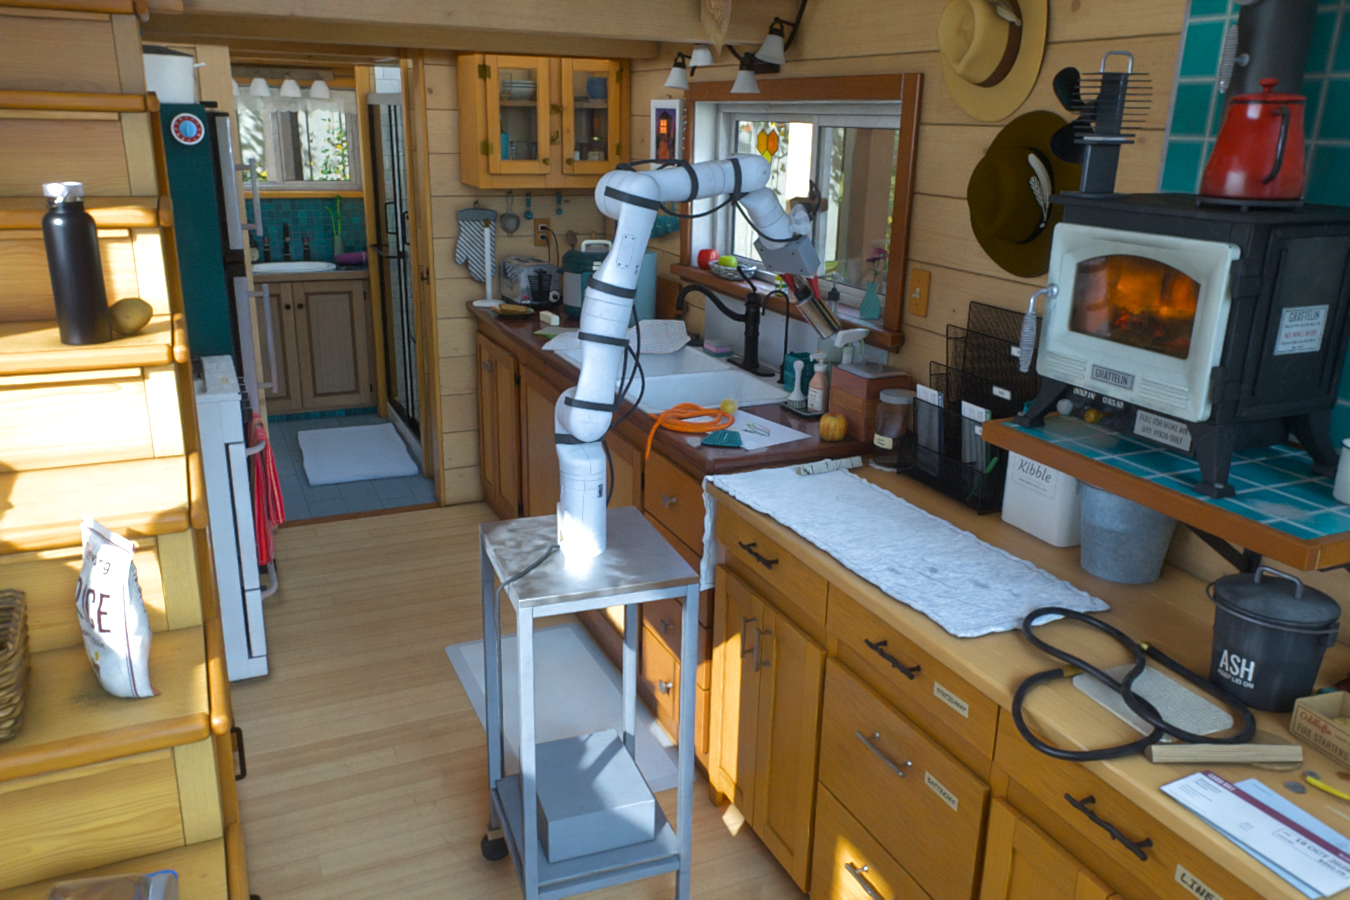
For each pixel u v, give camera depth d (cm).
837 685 205.3
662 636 292.1
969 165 246.7
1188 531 202.2
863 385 262.5
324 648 345.3
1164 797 135.0
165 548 153.2
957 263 254.0
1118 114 166.2
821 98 296.2
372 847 253.5
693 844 256.6
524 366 389.0
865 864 203.1
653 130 399.8
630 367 366.0
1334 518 145.8
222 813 149.6
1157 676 163.4
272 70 574.2
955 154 250.7
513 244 449.8
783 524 221.4
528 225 450.2
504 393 420.6
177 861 137.3
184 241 329.2
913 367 273.9
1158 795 135.4
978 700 166.7
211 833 141.0
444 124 424.3
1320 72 166.8
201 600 166.9
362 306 586.2
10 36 213.8
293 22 341.6
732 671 249.8
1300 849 125.6
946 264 257.7
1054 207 221.8
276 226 598.3
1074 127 170.3
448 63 418.5
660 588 200.1
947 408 247.0
